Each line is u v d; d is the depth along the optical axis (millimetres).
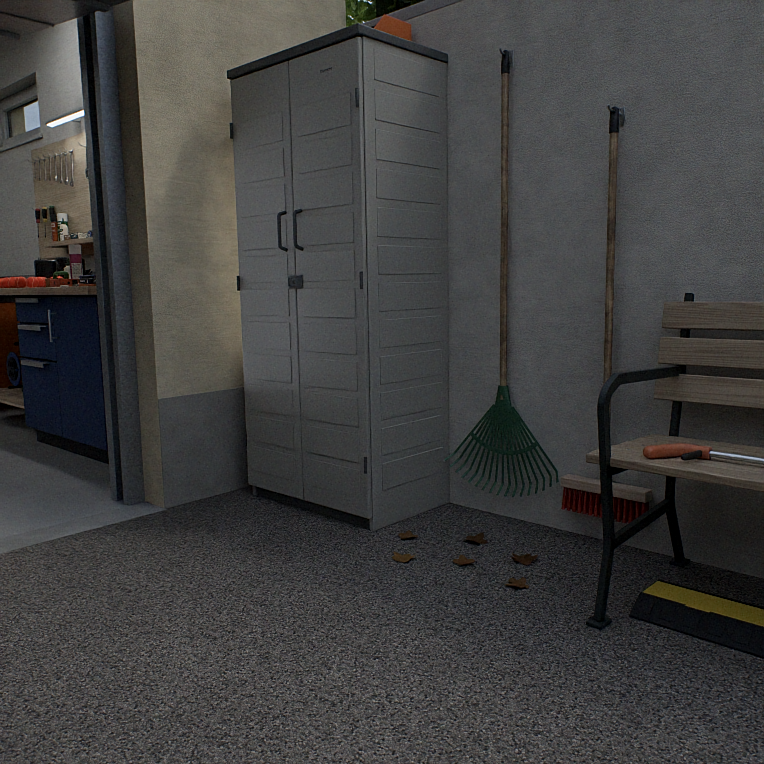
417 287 2704
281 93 2682
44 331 3951
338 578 2220
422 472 2809
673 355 2154
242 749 1413
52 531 2698
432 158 2709
